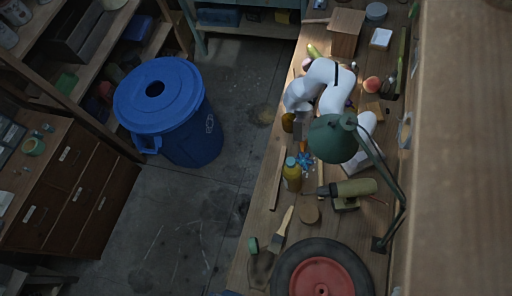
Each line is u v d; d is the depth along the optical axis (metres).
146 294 1.953
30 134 1.647
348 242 1.138
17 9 1.359
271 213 1.228
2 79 1.588
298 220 1.200
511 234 0.229
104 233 2.078
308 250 1.067
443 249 0.231
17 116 1.720
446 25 0.326
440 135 0.272
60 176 1.646
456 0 0.340
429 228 0.239
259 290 1.108
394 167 1.241
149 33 2.368
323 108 0.903
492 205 0.240
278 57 2.685
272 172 1.307
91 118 1.771
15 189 1.502
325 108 0.898
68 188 1.713
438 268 0.226
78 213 1.819
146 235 2.128
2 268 1.685
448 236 0.235
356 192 0.980
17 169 1.555
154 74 1.785
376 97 1.400
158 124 1.641
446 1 0.341
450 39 0.317
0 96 1.637
